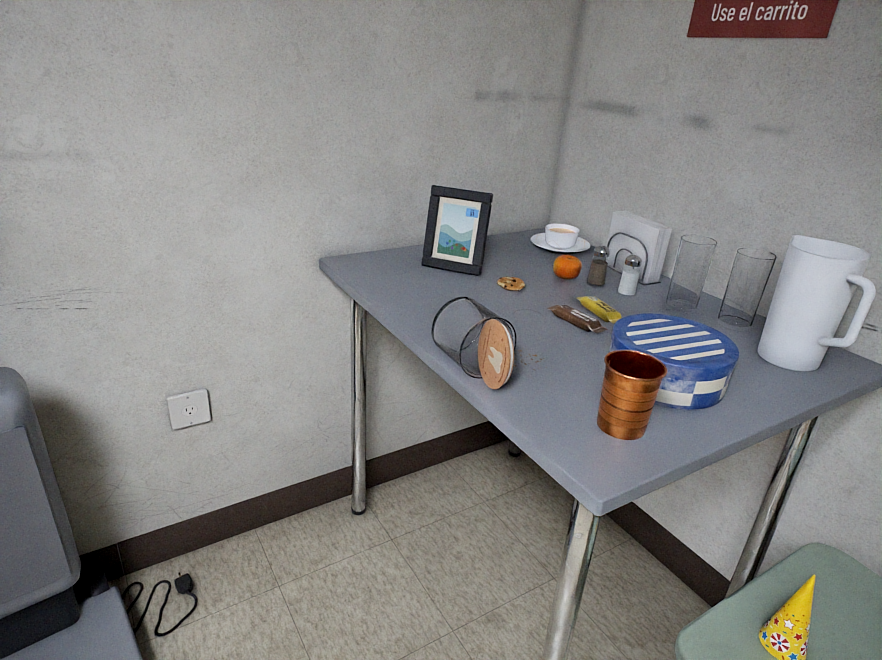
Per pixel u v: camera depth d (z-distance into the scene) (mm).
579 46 1482
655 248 1285
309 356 1459
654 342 902
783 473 1139
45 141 1011
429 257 1334
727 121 1196
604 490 703
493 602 1424
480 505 1713
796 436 1103
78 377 1196
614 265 1396
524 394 883
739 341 1090
